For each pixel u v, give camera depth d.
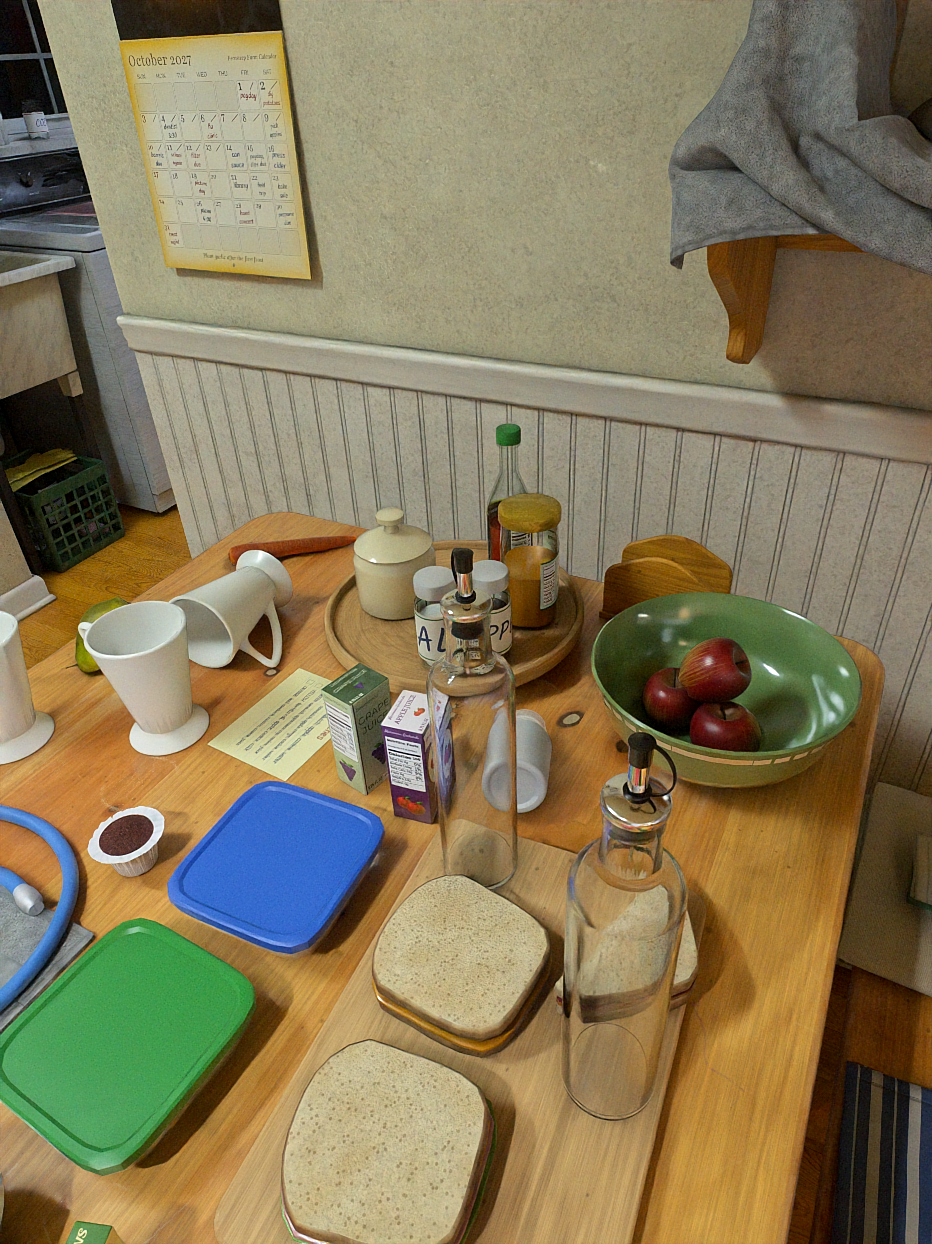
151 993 0.570
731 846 0.702
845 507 1.056
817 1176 1.154
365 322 1.249
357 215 1.161
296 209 1.184
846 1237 0.708
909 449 0.978
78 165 2.607
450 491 1.339
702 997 0.594
